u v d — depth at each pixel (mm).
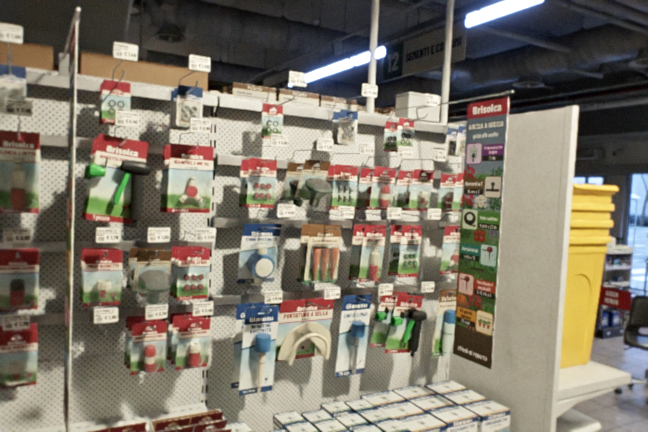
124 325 1596
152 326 1441
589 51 6924
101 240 1289
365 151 1647
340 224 1890
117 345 1590
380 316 1915
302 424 1693
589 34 6906
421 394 2019
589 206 2018
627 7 5429
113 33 3360
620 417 4579
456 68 9061
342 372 1890
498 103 1707
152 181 1640
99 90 1475
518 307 1944
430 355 2204
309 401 1932
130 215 1360
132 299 1602
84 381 1552
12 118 1418
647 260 8768
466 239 1824
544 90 11649
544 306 1846
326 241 1746
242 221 1708
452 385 2130
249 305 1657
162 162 1509
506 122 1677
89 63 1612
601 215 2081
